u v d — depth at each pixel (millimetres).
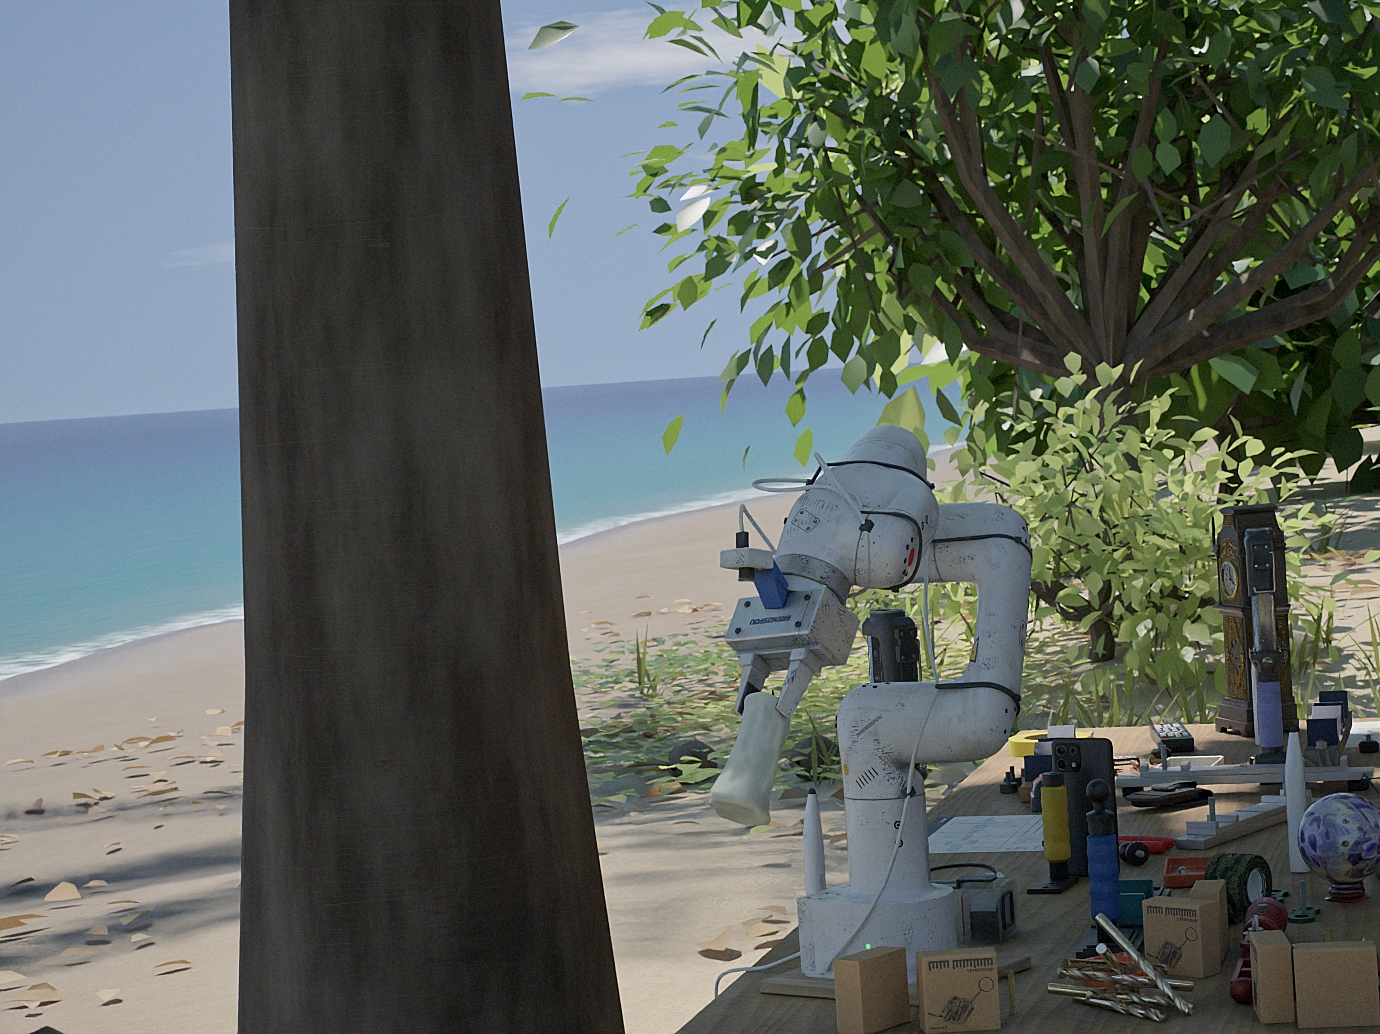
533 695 4420
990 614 3055
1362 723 4872
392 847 4326
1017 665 3053
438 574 4333
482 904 4350
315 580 4336
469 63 4370
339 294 4315
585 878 4499
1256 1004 2823
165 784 13377
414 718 4321
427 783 4320
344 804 4337
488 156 4401
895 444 3098
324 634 4337
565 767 4480
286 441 4358
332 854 4340
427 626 4325
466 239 4354
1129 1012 2862
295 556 4357
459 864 4337
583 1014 4455
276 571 4389
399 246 4308
